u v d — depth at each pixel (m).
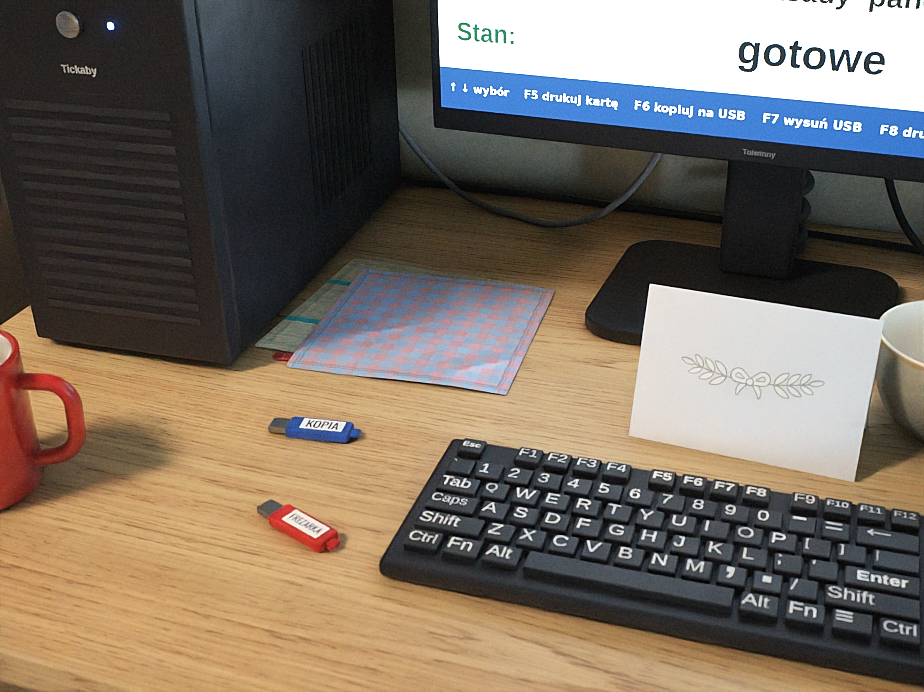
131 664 0.620
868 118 0.845
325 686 0.604
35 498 0.751
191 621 0.648
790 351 0.749
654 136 0.914
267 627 0.643
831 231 1.090
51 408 0.846
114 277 0.870
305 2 0.920
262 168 0.885
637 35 0.881
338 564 0.688
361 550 0.699
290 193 0.938
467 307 0.964
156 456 0.790
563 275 1.020
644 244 1.044
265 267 0.912
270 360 0.901
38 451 0.753
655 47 0.880
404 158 1.230
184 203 0.820
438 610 0.652
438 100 0.971
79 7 0.770
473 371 0.874
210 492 0.753
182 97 0.779
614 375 0.870
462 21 0.929
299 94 0.931
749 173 0.939
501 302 0.971
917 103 0.828
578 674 0.607
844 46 0.829
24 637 0.640
